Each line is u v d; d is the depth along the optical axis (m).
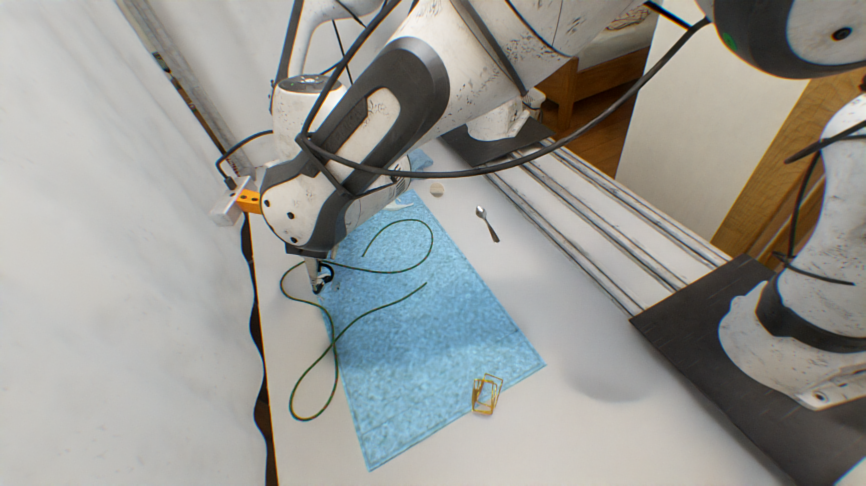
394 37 0.240
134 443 0.348
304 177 0.307
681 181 0.924
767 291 0.486
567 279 0.734
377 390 0.620
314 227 0.330
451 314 0.708
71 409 0.301
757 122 0.711
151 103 0.744
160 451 0.375
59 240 0.364
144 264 0.478
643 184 1.043
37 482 0.261
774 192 0.723
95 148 0.484
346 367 0.658
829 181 0.391
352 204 0.329
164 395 0.413
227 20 0.947
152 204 0.564
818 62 0.167
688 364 0.552
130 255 0.457
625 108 2.664
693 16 0.740
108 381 0.346
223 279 0.706
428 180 1.036
